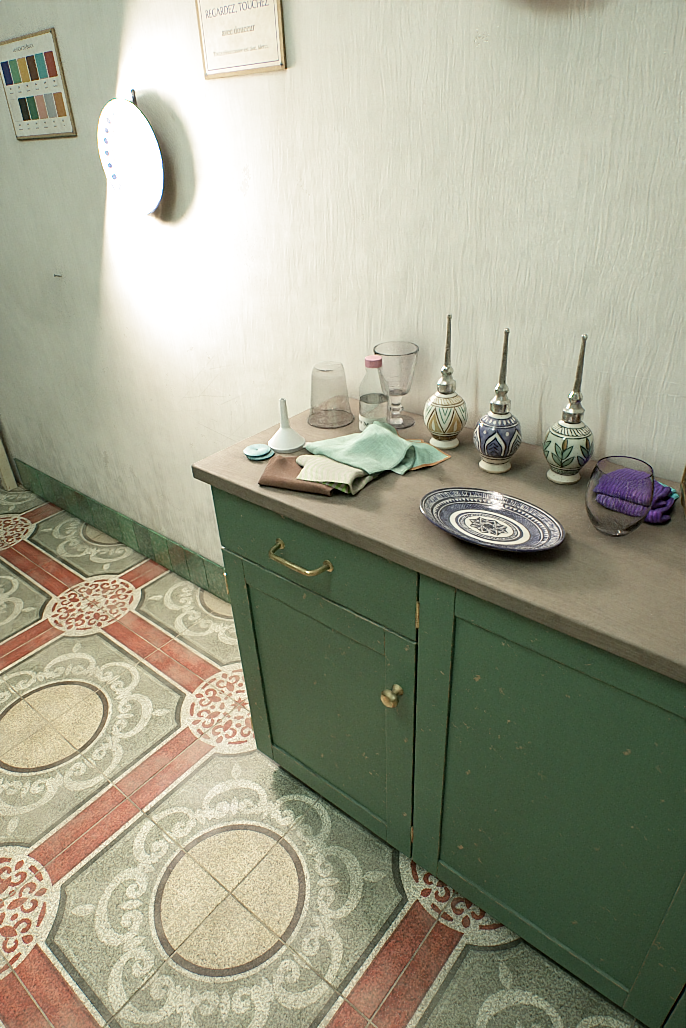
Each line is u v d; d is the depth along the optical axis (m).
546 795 0.960
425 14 0.960
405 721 1.101
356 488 1.036
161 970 1.223
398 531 0.936
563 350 1.056
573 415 0.979
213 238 1.464
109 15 1.366
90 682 1.888
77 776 1.610
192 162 1.402
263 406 1.613
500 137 0.971
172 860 1.412
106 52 1.420
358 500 1.018
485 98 0.960
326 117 1.144
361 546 0.947
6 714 1.794
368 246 1.209
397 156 1.091
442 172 1.054
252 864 1.398
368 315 1.280
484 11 0.907
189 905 1.327
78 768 1.630
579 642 0.786
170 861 1.410
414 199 1.107
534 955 1.217
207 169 1.383
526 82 0.914
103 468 2.355
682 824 0.815
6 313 2.314
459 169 1.033
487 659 0.913
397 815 1.263
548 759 0.923
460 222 1.072
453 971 1.201
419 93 1.019
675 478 1.030
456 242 1.093
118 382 2.017
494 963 1.209
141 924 1.297
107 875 1.388
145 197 1.516
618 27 0.816
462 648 0.937
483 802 1.071
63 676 1.914
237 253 1.436
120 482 2.316
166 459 2.034
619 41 0.822
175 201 1.491
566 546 0.885
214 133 1.326
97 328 1.957
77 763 1.644
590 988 1.164
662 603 0.774
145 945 1.262
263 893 1.342
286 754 1.473
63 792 1.571
